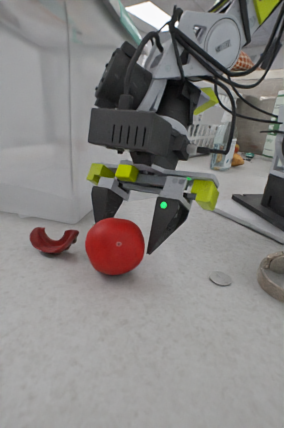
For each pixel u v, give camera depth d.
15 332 0.184
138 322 0.203
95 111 0.222
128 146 0.211
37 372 0.159
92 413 0.141
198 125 1.001
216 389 0.158
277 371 0.173
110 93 0.261
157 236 0.247
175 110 0.281
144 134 0.203
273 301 0.239
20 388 0.151
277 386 0.165
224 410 0.148
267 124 1.176
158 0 3.944
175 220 0.255
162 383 0.158
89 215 0.391
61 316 0.202
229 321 0.211
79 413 0.141
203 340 0.191
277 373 0.172
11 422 0.139
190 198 0.259
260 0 0.257
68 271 0.257
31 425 0.137
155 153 0.220
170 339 0.190
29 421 0.139
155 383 0.158
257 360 0.179
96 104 0.268
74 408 0.142
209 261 0.295
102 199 0.289
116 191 0.299
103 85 0.252
